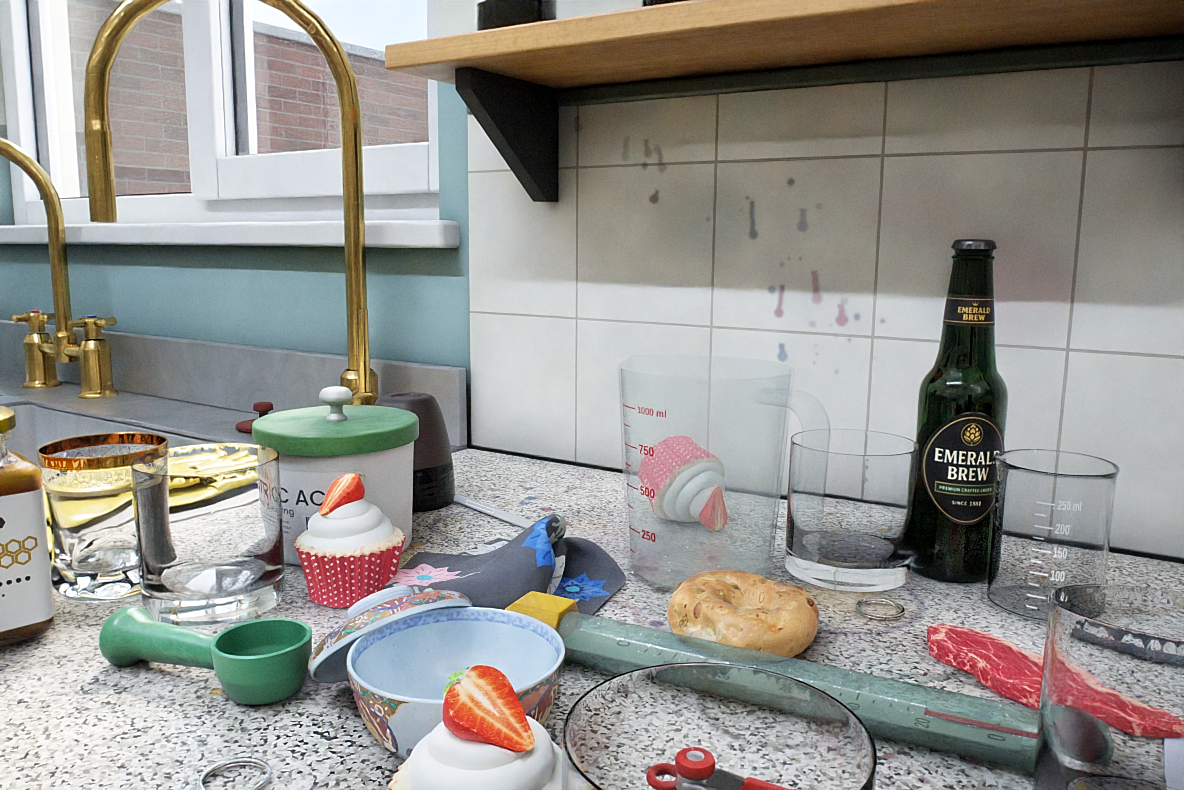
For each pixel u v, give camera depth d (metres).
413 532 0.723
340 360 1.093
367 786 0.385
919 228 0.739
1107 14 0.579
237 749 0.411
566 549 0.626
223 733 0.424
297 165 1.264
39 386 1.380
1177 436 0.661
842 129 0.761
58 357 1.339
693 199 0.842
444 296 1.031
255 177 1.314
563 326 0.939
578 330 0.930
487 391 1.005
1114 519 0.691
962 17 0.596
